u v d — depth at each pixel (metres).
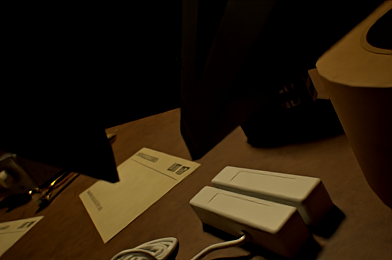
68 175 0.365
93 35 2.525
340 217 0.112
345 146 0.147
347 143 0.148
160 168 0.249
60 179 0.355
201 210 0.144
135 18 2.793
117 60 2.635
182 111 0.075
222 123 0.059
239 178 0.146
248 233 0.120
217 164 0.202
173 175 0.223
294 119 0.195
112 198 0.247
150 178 0.242
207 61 0.056
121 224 0.199
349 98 0.088
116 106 2.582
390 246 0.093
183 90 0.072
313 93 0.195
